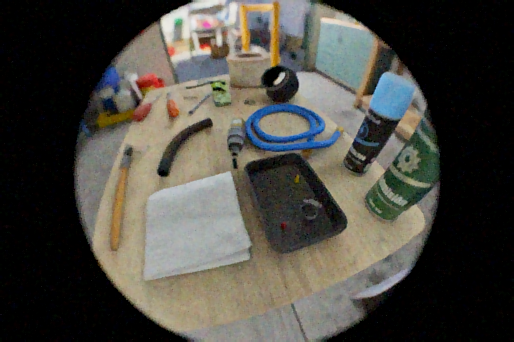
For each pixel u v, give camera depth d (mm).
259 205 228
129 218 243
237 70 531
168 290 177
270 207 248
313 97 2050
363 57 1698
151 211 233
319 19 2140
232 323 631
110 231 212
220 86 482
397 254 779
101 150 1496
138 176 304
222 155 335
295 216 236
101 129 1794
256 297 174
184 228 222
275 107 437
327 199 232
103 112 1899
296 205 248
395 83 166
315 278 184
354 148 264
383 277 712
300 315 644
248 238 211
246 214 245
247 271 193
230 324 628
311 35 2320
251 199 263
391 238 208
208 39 4867
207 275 191
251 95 526
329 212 230
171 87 624
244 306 168
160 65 2064
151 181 295
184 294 175
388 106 187
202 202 242
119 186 268
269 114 439
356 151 262
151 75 1736
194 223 226
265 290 179
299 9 2977
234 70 538
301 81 2450
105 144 1562
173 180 295
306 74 2687
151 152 351
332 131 380
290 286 180
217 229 220
